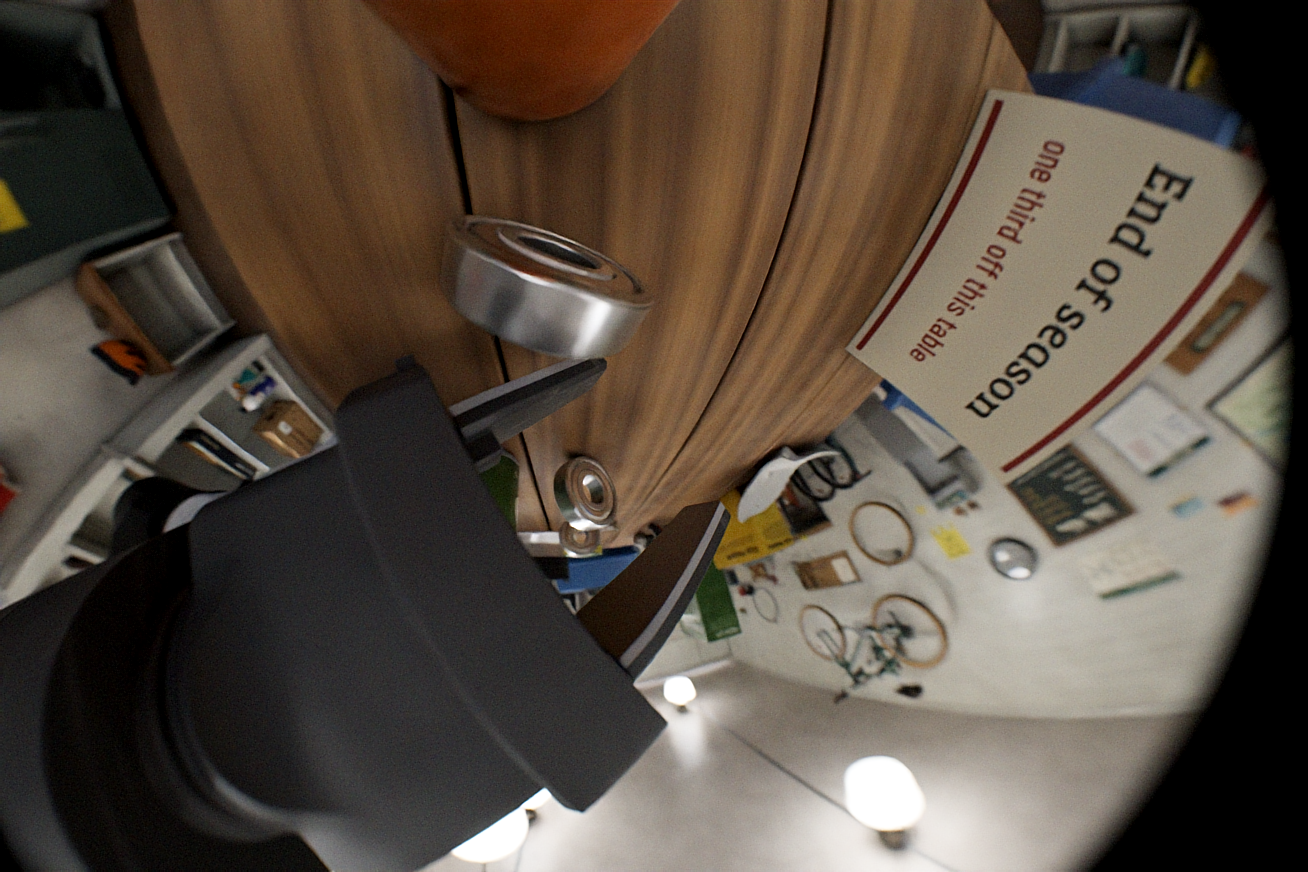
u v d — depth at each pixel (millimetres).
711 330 122
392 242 85
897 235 74
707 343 128
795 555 2081
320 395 1155
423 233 85
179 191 355
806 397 175
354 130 55
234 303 715
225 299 692
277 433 899
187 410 462
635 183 76
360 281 94
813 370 150
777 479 292
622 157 70
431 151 65
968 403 54
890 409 280
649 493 298
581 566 1093
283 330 106
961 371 58
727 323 119
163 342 520
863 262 89
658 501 321
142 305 411
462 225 51
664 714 1618
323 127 52
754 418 188
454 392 145
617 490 270
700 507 74
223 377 623
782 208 77
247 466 691
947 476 674
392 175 69
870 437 1426
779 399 172
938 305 68
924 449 879
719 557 327
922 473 865
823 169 63
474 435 61
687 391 155
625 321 51
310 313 102
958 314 57
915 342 85
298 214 70
